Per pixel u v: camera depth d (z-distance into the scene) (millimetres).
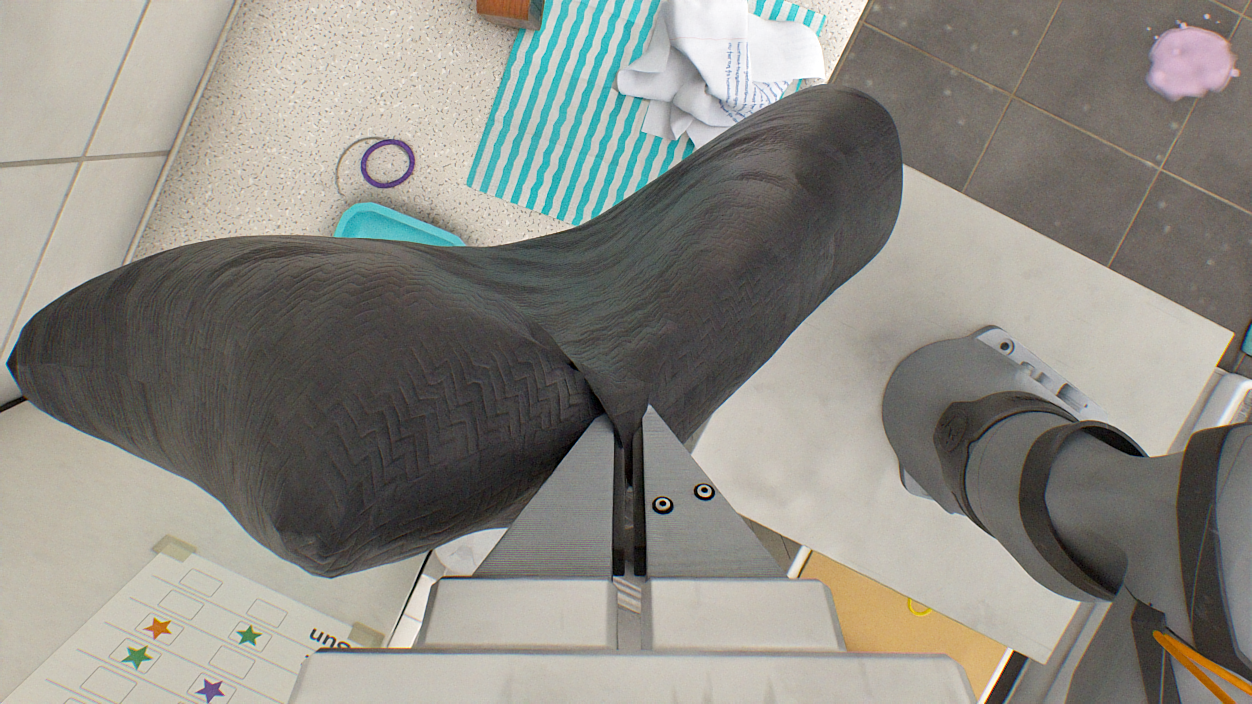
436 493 110
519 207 598
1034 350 720
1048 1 1415
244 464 109
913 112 1433
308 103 593
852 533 736
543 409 130
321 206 599
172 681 395
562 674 82
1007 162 1438
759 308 200
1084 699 404
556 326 200
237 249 162
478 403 119
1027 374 636
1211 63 1420
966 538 735
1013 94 1430
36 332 201
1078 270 714
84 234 536
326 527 91
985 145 1437
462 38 588
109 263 583
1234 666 352
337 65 591
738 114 576
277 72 592
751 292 198
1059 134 1433
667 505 119
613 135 592
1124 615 405
